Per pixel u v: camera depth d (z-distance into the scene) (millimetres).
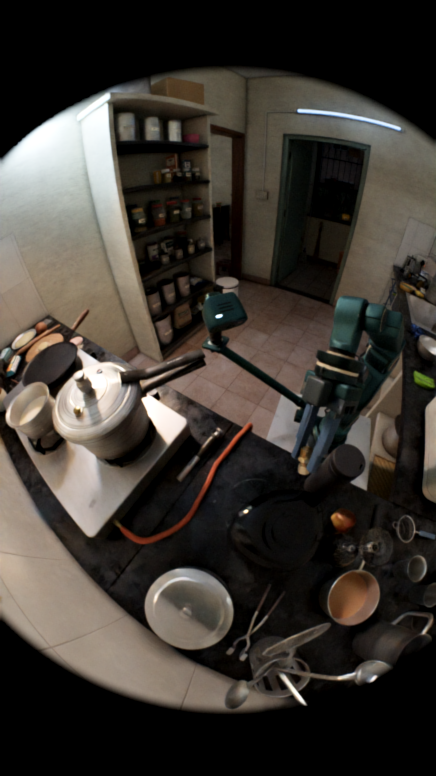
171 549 458
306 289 3138
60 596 238
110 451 442
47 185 730
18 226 739
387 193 1480
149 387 488
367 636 254
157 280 1947
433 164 910
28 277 960
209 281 2202
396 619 265
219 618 314
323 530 372
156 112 777
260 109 1338
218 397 1807
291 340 2296
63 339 948
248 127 1590
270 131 1543
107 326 1701
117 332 1823
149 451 539
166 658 242
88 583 354
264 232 2609
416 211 1421
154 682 153
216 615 318
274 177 1993
